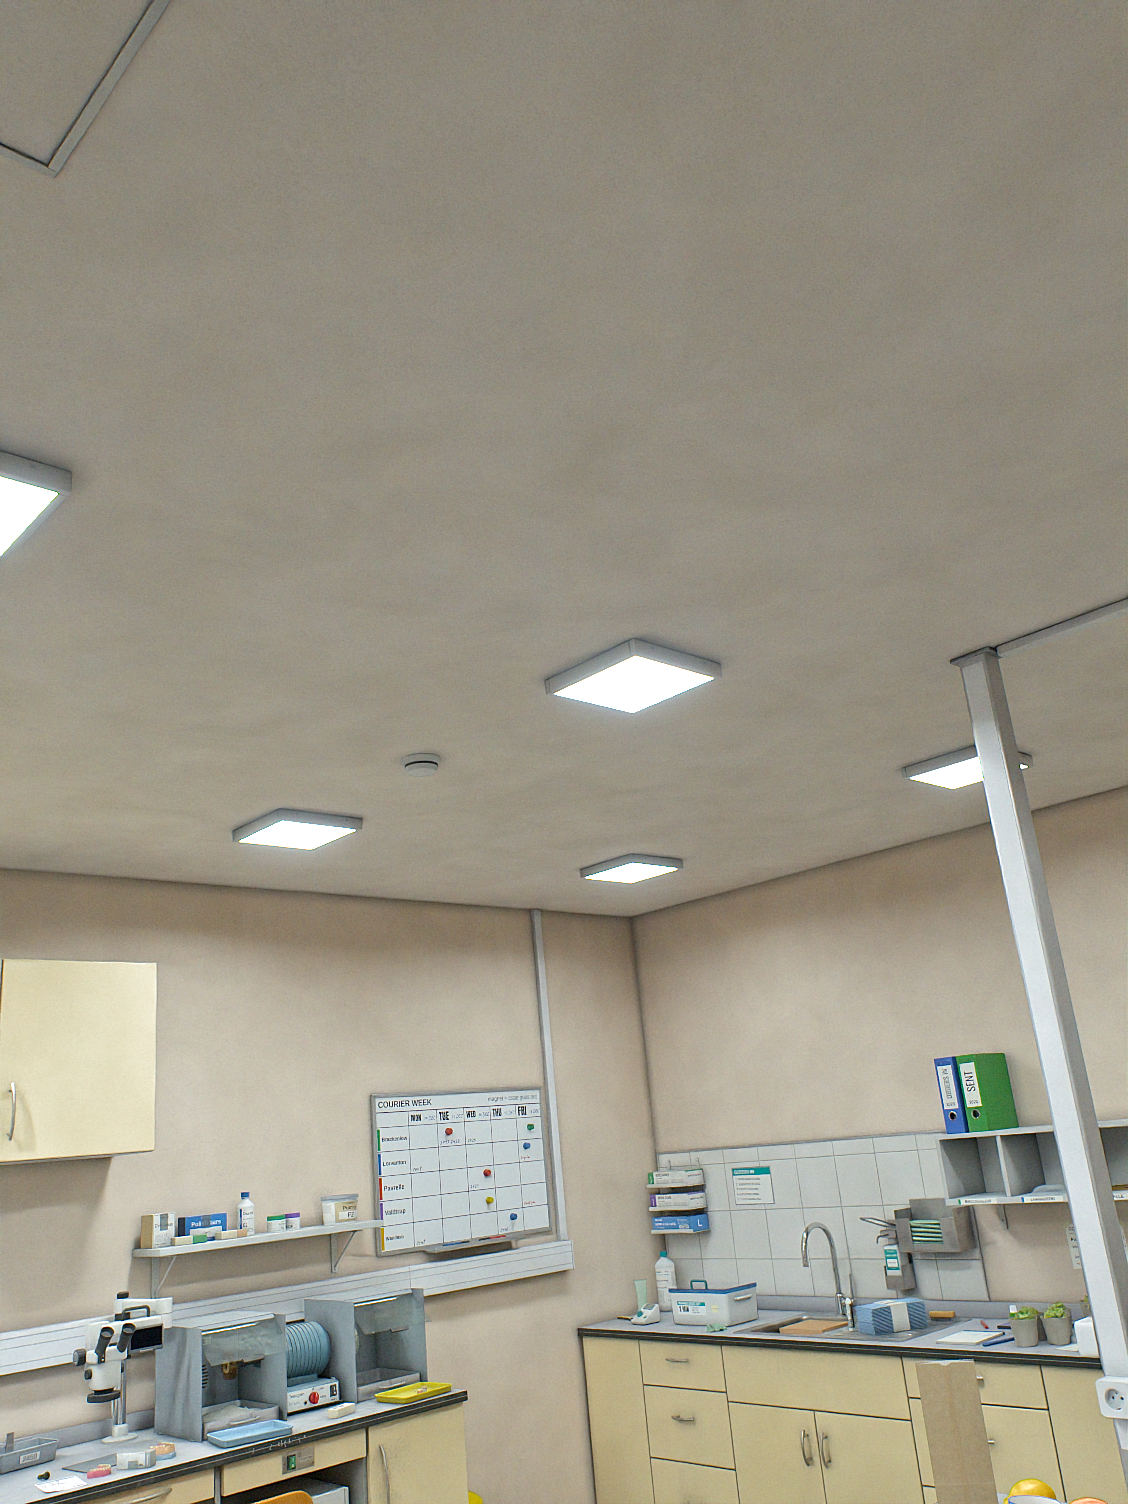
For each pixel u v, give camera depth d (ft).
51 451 6.044
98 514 6.649
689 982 19.165
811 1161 17.036
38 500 6.240
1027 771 13.586
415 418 6.051
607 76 4.207
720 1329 15.734
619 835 14.751
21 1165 12.897
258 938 15.541
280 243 4.826
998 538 7.918
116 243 4.748
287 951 15.769
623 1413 16.376
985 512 7.554
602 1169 18.314
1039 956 9.079
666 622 8.739
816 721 11.214
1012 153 4.715
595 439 6.377
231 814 12.412
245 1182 14.502
